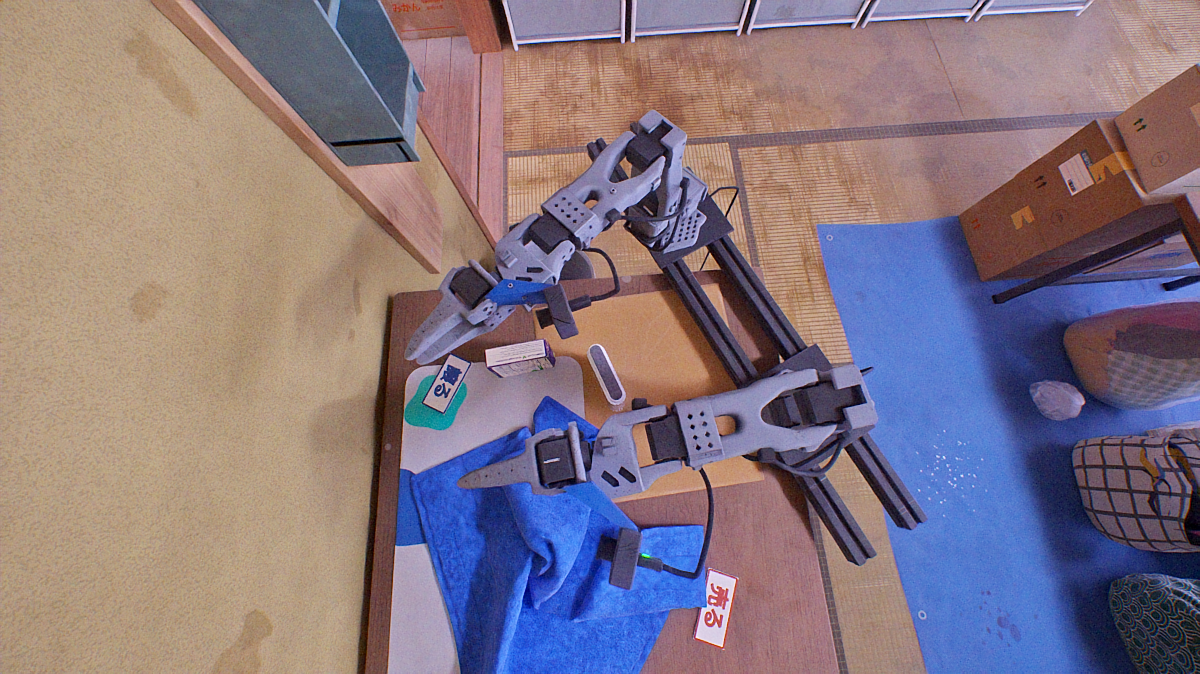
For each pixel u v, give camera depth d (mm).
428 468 608
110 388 299
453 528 581
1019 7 1741
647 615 549
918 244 1487
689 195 612
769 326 636
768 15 1713
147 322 327
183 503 344
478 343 664
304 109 477
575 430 333
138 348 320
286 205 486
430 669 537
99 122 303
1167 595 1036
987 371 1353
